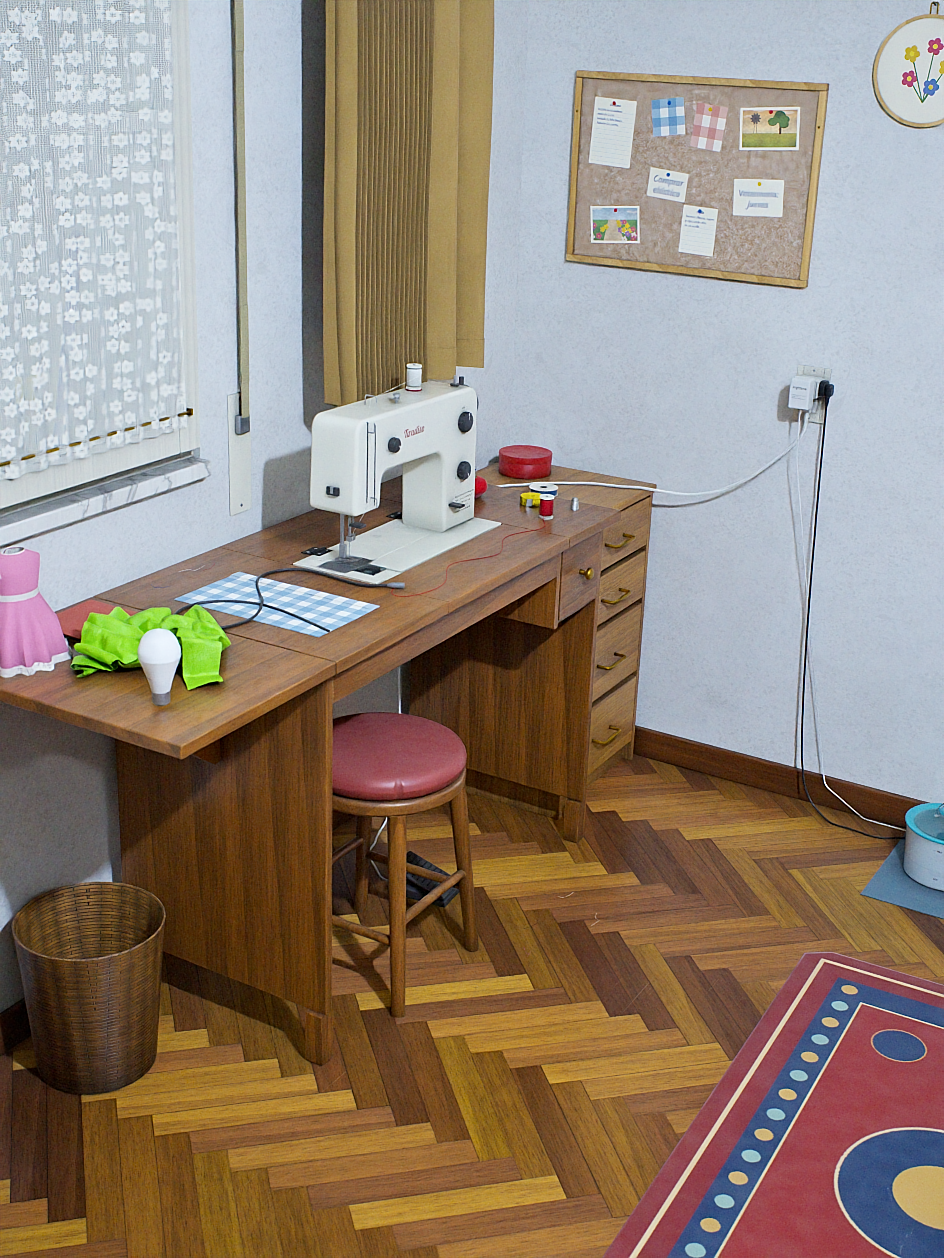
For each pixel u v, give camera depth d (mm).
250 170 2837
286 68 2864
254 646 2497
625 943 3143
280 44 2836
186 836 2759
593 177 3562
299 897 2662
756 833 3588
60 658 2415
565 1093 2698
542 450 3728
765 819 3653
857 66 3216
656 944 3143
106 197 2493
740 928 3209
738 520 3638
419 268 3087
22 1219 2376
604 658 3645
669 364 3613
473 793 3717
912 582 3470
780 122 3314
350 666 2488
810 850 3523
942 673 3495
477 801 3688
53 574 2623
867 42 3192
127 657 2398
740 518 3634
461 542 3021
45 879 2763
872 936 3198
